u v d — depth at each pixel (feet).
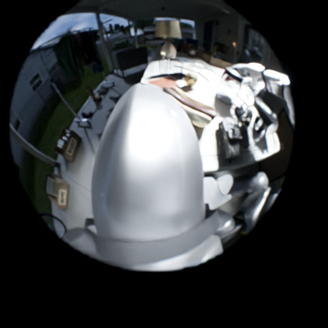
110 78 7.037
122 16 4.788
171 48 1.520
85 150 3.193
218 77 1.195
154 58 1.842
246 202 0.269
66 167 2.672
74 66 2.359
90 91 4.495
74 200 1.831
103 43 4.779
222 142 0.509
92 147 3.267
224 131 0.504
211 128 0.631
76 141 3.215
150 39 10.512
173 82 1.003
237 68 0.539
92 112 4.395
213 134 0.600
